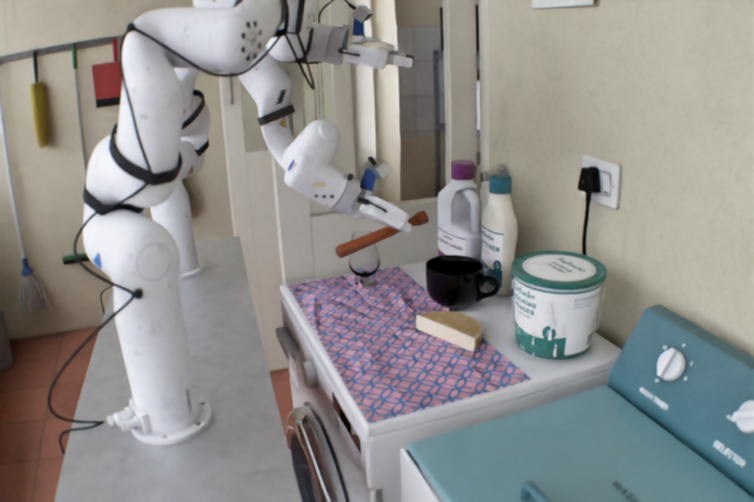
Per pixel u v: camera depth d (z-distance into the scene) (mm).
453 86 1474
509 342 1105
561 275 1004
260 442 828
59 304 3065
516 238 1260
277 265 2544
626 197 1059
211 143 3101
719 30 770
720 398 753
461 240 1375
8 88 2633
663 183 961
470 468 777
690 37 832
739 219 811
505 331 1147
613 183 1074
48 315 3059
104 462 775
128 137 719
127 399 931
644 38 932
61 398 2480
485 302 1275
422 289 1350
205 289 1361
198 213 3191
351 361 1065
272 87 1170
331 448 1206
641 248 1040
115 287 749
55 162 2841
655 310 922
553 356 1023
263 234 2482
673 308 979
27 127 2733
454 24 1424
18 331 3019
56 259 2990
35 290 2911
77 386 2581
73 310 3103
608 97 1055
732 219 825
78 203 2948
